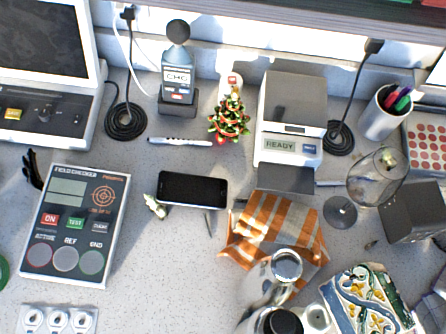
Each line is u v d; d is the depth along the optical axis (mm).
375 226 856
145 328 742
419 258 837
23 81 864
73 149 855
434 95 940
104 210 787
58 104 850
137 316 749
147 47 888
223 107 830
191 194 826
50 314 736
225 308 767
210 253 805
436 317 781
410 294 807
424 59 871
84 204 789
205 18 827
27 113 836
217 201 830
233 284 785
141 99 928
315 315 672
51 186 797
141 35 871
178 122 913
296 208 838
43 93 857
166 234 812
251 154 897
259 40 867
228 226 822
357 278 790
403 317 770
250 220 801
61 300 748
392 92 851
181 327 748
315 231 809
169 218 825
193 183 837
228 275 791
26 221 799
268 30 840
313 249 781
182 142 883
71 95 860
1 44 794
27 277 759
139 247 798
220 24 837
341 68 889
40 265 738
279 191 868
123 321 743
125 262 784
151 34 875
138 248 797
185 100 874
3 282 752
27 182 817
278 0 439
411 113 970
